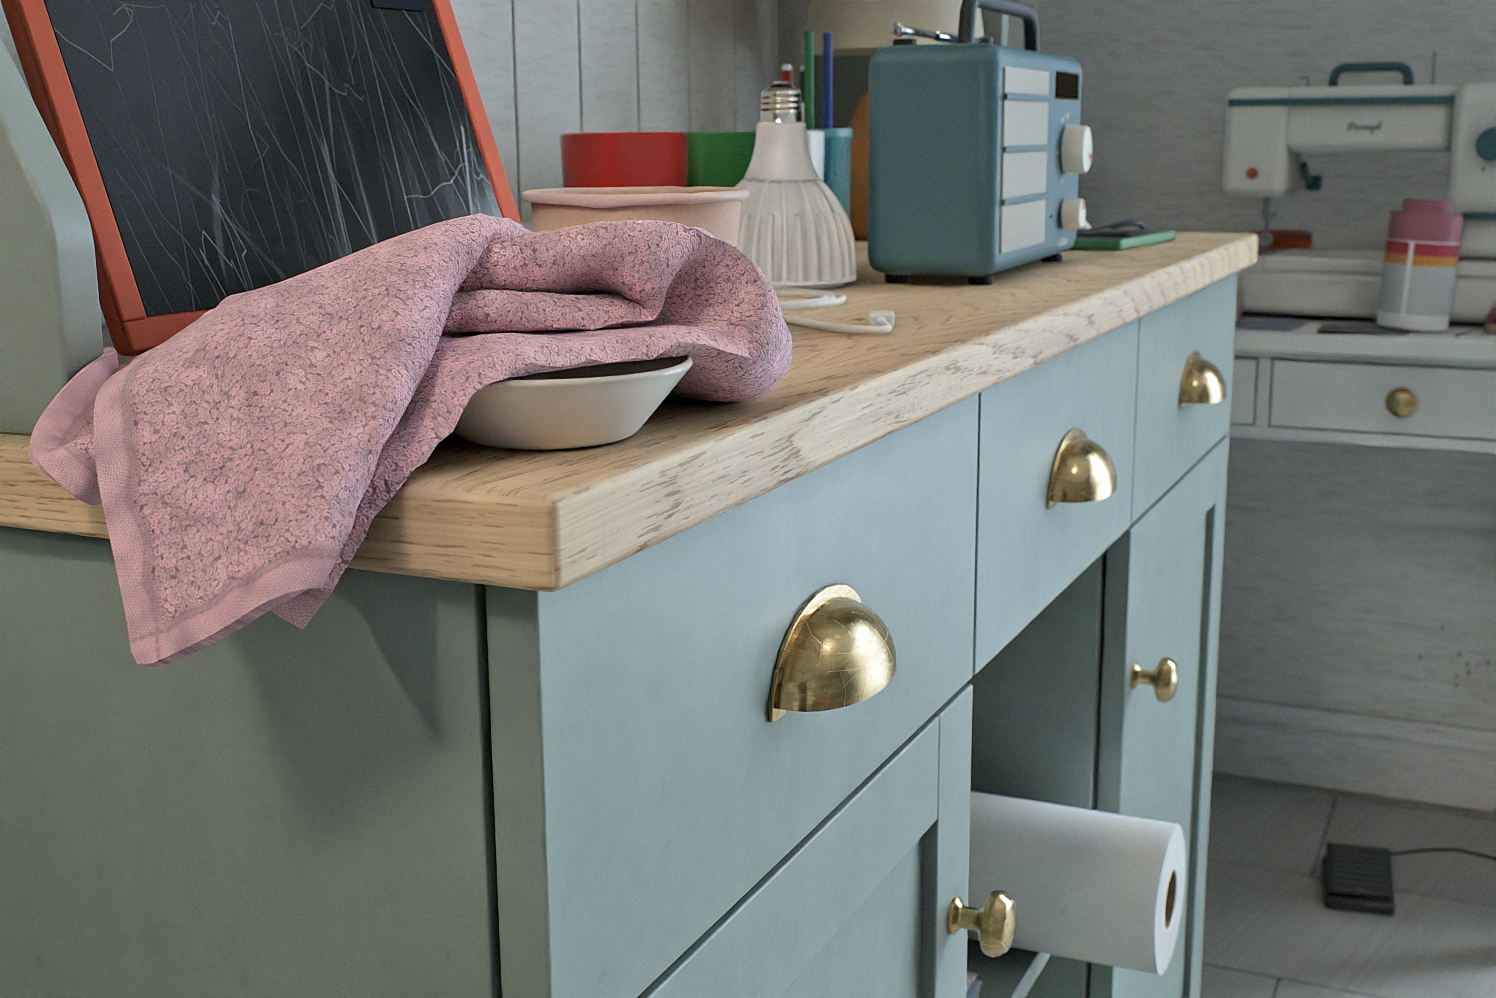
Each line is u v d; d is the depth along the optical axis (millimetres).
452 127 834
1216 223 2481
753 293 568
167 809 560
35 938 600
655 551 549
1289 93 2112
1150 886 1137
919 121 1049
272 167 728
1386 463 2447
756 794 641
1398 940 2083
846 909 743
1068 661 1262
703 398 604
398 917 527
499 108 1193
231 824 549
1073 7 2507
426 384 494
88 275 551
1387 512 2459
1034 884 1167
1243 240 1506
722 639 602
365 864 528
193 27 711
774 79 1611
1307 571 2523
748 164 1165
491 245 535
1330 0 2360
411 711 509
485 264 533
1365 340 1952
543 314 536
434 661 502
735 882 630
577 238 536
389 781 518
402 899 525
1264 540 2541
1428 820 2443
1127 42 2485
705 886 606
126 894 576
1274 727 2579
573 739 510
